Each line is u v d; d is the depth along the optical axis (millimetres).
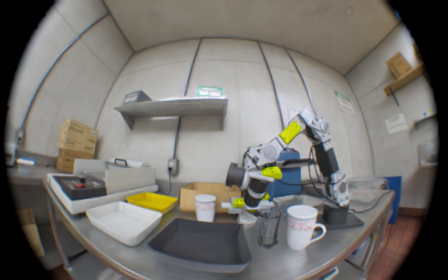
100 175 390
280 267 116
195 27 1081
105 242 104
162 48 1233
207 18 947
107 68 849
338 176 215
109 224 171
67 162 355
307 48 1147
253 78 1041
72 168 403
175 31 1097
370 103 810
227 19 966
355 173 782
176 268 120
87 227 105
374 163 774
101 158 789
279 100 978
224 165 816
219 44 1224
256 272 117
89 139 634
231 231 275
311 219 158
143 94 739
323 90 1081
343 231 135
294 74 1109
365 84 819
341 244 98
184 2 660
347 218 170
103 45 605
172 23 948
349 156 841
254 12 812
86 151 595
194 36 1241
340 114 994
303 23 751
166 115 845
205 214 330
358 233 90
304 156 840
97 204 206
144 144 843
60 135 331
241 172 285
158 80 1030
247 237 254
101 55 655
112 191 315
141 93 714
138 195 439
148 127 883
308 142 874
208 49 1182
